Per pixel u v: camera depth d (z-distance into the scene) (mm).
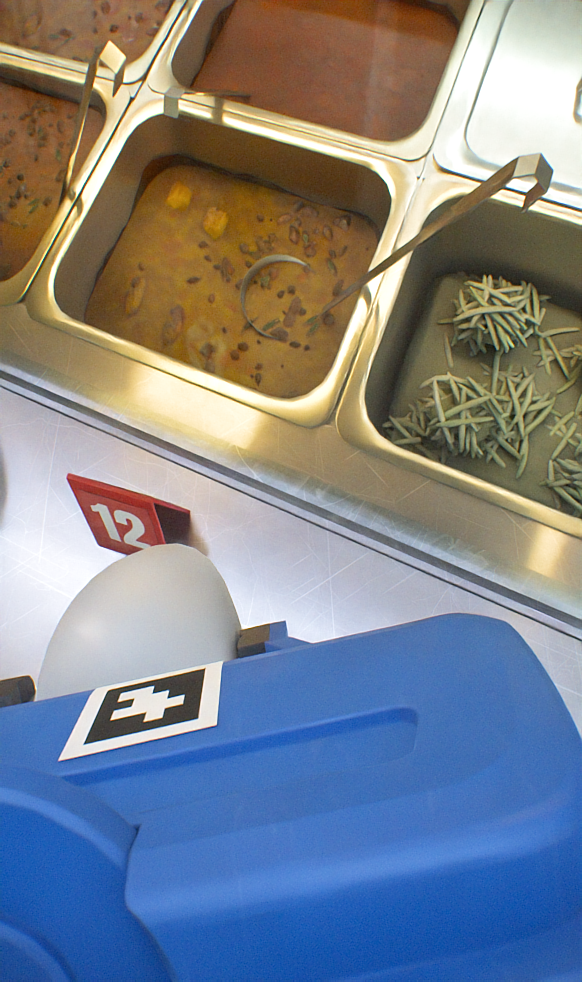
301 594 506
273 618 503
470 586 492
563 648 471
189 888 82
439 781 89
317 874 80
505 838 80
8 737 133
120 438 568
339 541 515
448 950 80
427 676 120
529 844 79
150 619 178
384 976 79
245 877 81
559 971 75
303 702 121
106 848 88
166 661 175
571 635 473
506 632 131
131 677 172
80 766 116
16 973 87
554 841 80
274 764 108
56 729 132
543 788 85
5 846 88
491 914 79
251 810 92
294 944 80
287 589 508
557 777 86
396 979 79
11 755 125
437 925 80
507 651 122
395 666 127
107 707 136
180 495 544
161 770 114
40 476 565
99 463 562
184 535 532
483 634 131
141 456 559
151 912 80
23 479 566
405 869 79
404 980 78
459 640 131
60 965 88
